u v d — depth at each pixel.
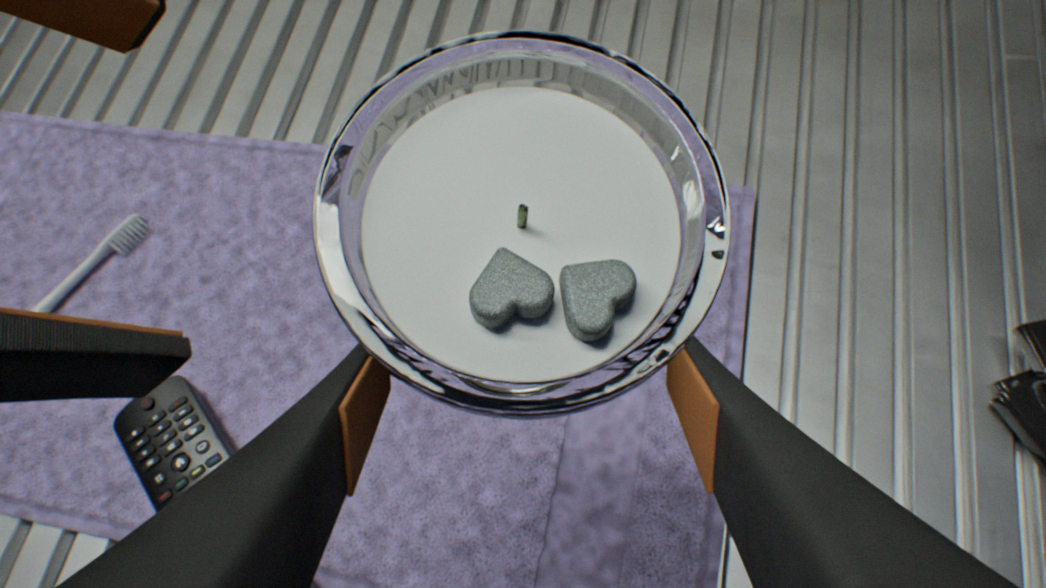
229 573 0.085
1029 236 0.449
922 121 0.491
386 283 0.162
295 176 0.523
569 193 0.170
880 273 0.449
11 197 0.542
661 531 0.396
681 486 0.405
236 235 0.507
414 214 0.168
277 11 0.600
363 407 0.144
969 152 0.478
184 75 0.581
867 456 0.405
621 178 0.172
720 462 0.129
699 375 0.143
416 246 0.165
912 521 0.092
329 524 0.123
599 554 0.395
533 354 0.158
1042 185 0.462
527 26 0.564
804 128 0.513
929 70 0.508
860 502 0.096
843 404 0.430
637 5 0.565
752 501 0.110
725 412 0.127
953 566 0.083
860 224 0.464
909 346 0.429
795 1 0.547
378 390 0.159
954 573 0.082
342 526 0.416
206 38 0.597
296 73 0.569
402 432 0.435
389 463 0.428
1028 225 0.452
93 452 0.450
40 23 0.131
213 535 0.090
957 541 0.393
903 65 0.520
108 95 0.583
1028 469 0.398
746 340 0.441
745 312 0.457
